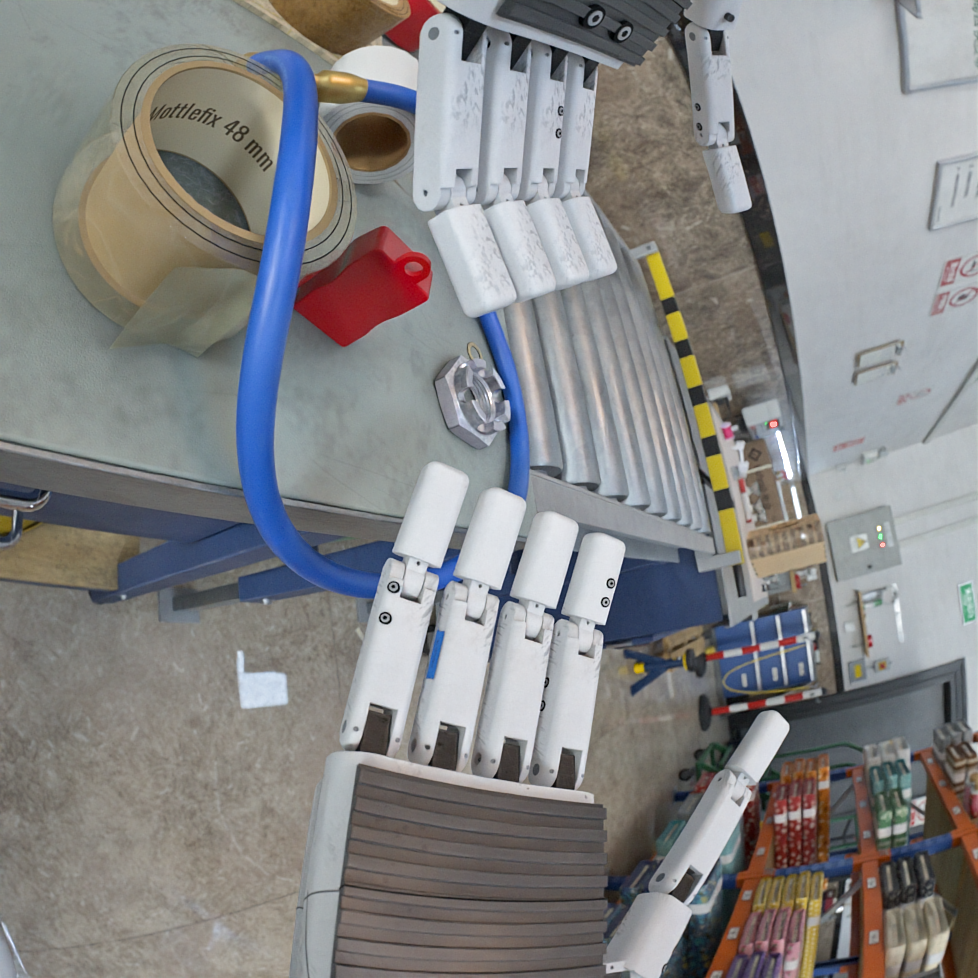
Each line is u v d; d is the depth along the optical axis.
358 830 0.101
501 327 0.346
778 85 0.715
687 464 0.848
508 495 0.166
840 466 3.915
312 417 0.205
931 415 2.899
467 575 0.158
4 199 0.101
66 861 0.470
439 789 0.116
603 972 0.097
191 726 0.763
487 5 0.091
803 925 1.039
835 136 0.820
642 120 0.814
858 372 2.092
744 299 1.445
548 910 0.105
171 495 0.157
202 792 0.730
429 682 0.145
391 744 0.129
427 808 0.113
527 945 0.098
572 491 0.418
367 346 0.245
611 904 1.321
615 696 2.229
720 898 1.384
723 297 1.431
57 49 0.109
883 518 3.638
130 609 0.738
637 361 0.756
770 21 0.574
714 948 1.250
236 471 0.169
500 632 0.165
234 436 0.172
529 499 0.341
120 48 0.137
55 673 0.589
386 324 0.262
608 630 1.014
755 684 3.778
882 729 3.573
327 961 0.080
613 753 2.079
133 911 0.517
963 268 1.240
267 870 0.762
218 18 0.190
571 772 0.149
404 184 0.313
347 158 0.246
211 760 0.770
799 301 1.497
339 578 0.207
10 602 0.557
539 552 0.168
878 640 3.604
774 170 0.948
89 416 0.126
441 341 0.302
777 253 1.208
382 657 0.137
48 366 0.116
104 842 0.542
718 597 0.909
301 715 0.964
